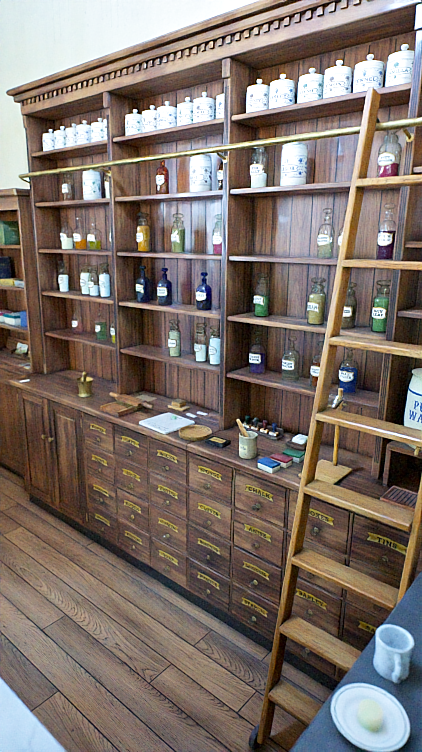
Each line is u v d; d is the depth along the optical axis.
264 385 2.484
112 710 1.991
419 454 1.804
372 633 1.868
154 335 2.940
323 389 1.679
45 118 3.106
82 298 3.030
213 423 2.554
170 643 2.324
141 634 2.375
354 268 2.068
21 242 3.246
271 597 2.169
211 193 2.248
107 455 2.777
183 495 2.421
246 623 2.309
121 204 2.714
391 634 1.165
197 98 2.248
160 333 2.904
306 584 2.029
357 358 2.135
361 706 1.010
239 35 1.963
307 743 0.976
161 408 2.773
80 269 3.287
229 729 1.919
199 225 2.562
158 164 2.666
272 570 2.136
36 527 3.244
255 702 2.032
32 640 2.334
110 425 2.705
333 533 1.897
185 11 2.411
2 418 3.813
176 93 2.497
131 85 2.419
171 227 2.691
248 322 2.250
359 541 1.829
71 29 2.958
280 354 2.387
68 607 2.544
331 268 2.134
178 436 2.382
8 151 3.639
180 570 2.547
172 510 2.498
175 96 2.505
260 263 2.364
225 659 2.239
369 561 1.818
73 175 3.148
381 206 1.949
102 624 2.434
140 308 2.948
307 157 2.110
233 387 2.459
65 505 3.198
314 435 1.689
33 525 3.266
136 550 2.768
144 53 2.271
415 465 2.057
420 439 1.456
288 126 2.140
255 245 2.363
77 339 3.149
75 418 2.937
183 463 2.377
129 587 2.694
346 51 1.925
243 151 2.204
